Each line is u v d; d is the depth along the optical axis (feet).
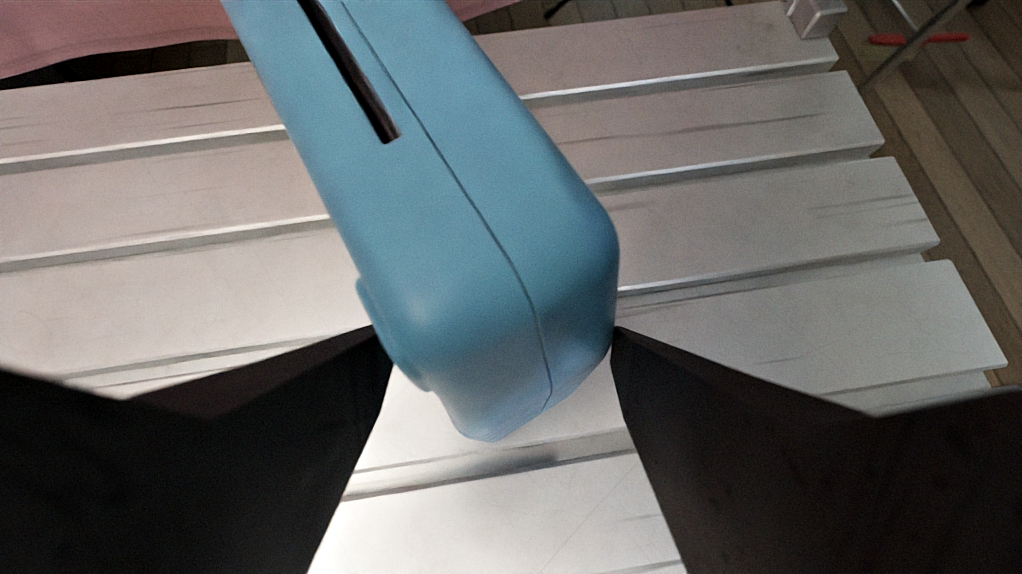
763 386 0.213
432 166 0.245
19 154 0.751
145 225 0.701
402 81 0.267
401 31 0.282
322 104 0.261
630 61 0.821
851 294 0.654
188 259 0.679
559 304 0.241
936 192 3.897
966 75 4.380
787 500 0.167
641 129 0.765
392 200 0.237
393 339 0.228
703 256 0.678
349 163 0.246
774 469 0.174
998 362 0.617
